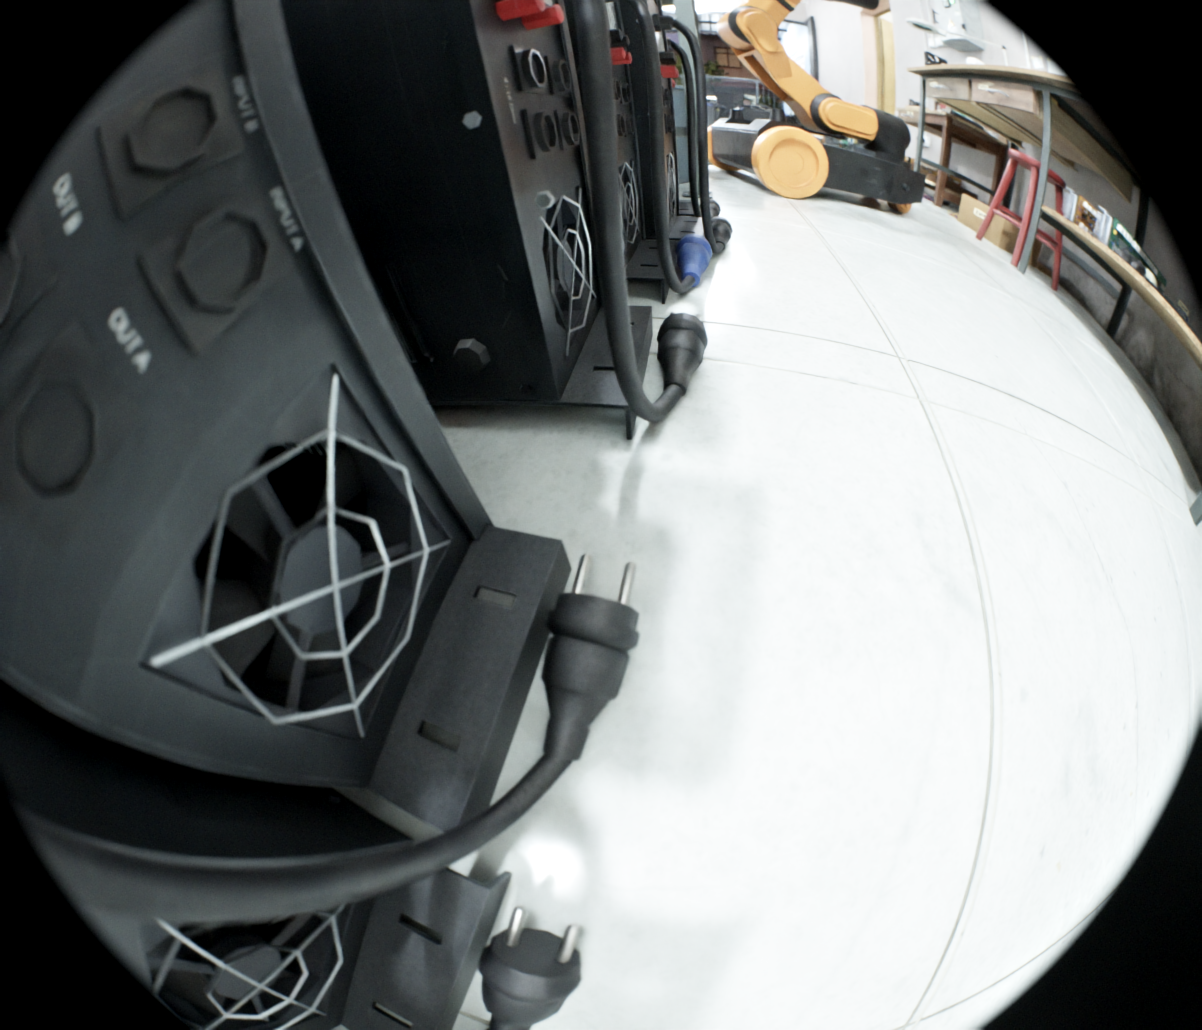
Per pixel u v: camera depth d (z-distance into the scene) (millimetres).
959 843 79
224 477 65
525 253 156
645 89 252
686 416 252
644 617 179
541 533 213
